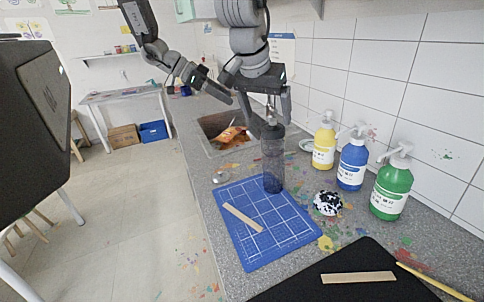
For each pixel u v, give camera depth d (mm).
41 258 1486
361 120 722
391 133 634
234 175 767
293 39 950
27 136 106
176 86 1972
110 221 1740
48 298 1252
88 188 2140
